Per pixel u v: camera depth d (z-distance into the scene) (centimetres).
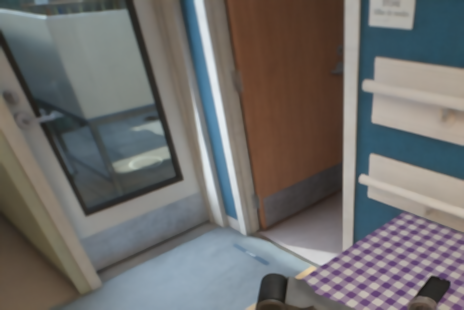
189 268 273.1
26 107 202.9
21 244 299.1
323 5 256.3
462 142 150.0
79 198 240.7
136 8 219.4
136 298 249.5
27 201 207.9
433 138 159.2
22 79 196.6
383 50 154.2
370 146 182.3
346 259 140.4
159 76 244.2
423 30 140.4
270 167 284.2
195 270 271.2
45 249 255.0
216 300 247.1
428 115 153.6
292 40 250.5
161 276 266.6
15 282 263.6
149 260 281.0
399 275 133.0
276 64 249.6
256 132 261.4
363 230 214.5
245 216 293.9
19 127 204.4
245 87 240.4
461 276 132.1
